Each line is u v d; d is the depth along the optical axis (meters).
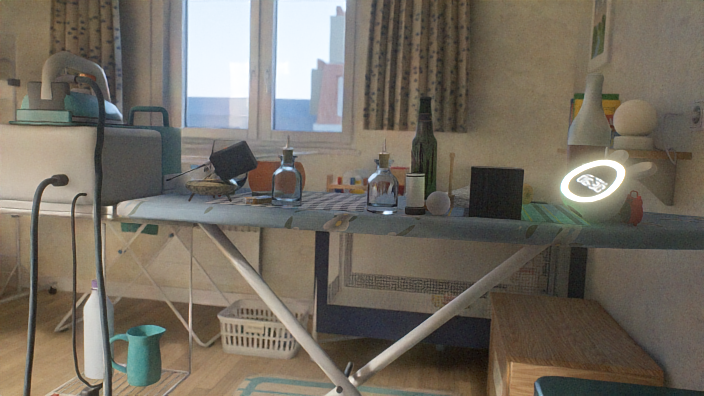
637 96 1.807
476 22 2.846
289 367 2.398
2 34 3.359
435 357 2.570
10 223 3.467
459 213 0.974
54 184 1.006
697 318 1.300
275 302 1.097
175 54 3.221
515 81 2.837
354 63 3.056
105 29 3.051
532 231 0.861
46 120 1.030
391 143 2.982
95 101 1.117
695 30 1.392
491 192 0.922
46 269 3.448
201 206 0.966
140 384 1.304
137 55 3.208
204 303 3.257
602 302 2.083
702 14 1.357
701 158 1.323
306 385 2.219
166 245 3.180
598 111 1.088
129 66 3.224
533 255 1.085
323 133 3.100
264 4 3.097
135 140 1.126
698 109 1.287
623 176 0.886
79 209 1.008
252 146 3.090
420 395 2.166
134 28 3.197
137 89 3.227
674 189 1.467
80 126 1.028
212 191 0.996
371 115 2.845
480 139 2.895
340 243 2.978
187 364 2.391
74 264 0.995
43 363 2.346
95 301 1.323
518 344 1.585
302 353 2.561
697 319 1.300
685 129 1.422
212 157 1.032
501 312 1.887
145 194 1.176
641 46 1.793
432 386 2.260
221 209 0.954
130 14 3.194
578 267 2.226
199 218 0.961
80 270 3.404
